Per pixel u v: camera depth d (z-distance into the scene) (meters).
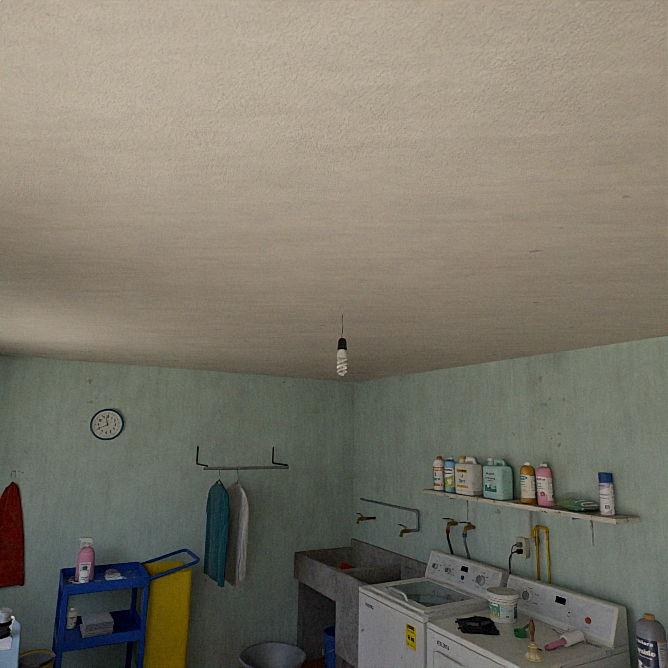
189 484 4.282
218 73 0.777
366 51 0.726
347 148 0.973
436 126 0.898
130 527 4.020
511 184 1.097
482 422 3.651
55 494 3.813
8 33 0.707
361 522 4.827
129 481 4.067
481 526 3.555
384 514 4.531
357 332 2.703
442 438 3.992
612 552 2.748
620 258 1.528
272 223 1.326
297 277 1.778
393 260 1.586
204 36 0.705
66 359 3.975
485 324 2.450
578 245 1.433
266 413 4.703
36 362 3.886
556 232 1.346
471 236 1.384
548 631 2.660
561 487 3.054
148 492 4.121
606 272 1.657
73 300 2.158
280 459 4.700
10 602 3.585
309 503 4.770
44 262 1.674
